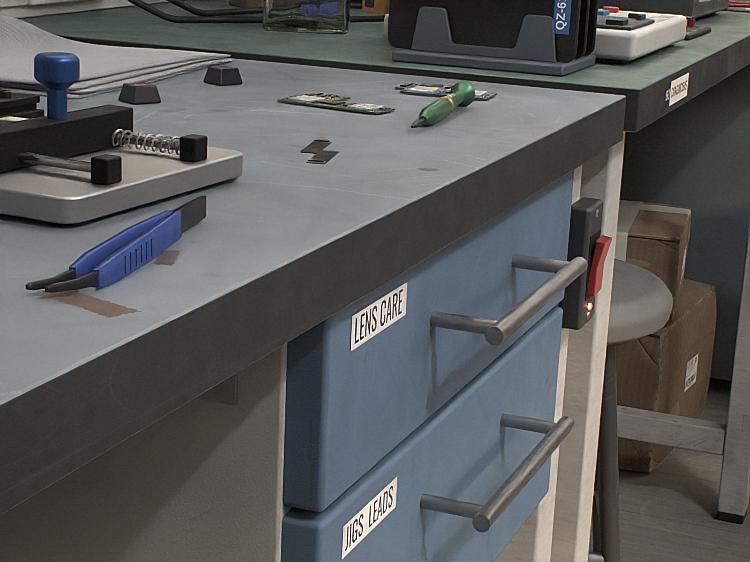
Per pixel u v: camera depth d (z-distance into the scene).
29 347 0.404
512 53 1.067
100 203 0.548
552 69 1.045
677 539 2.126
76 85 0.858
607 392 1.617
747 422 2.145
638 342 2.314
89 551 0.649
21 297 0.451
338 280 0.552
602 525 1.645
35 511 0.655
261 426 0.601
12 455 0.370
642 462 2.351
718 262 2.696
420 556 0.731
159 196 0.582
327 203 0.601
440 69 1.055
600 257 0.943
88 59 0.962
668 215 2.456
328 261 0.540
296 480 0.603
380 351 0.639
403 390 0.673
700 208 2.687
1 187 0.546
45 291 0.448
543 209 0.857
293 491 0.605
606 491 1.635
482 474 0.814
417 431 0.711
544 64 1.047
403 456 0.686
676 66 1.140
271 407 0.597
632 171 2.719
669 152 2.685
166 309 0.445
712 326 2.595
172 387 0.443
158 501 0.629
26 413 0.373
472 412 0.780
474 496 0.806
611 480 1.633
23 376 0.381
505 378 0.831
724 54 1.307
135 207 0.578
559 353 0.941
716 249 2.692
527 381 0.877
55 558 0.657
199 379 0.458
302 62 1.090
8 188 0.545
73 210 0.536
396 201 0.611
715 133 2.647
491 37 1.075
